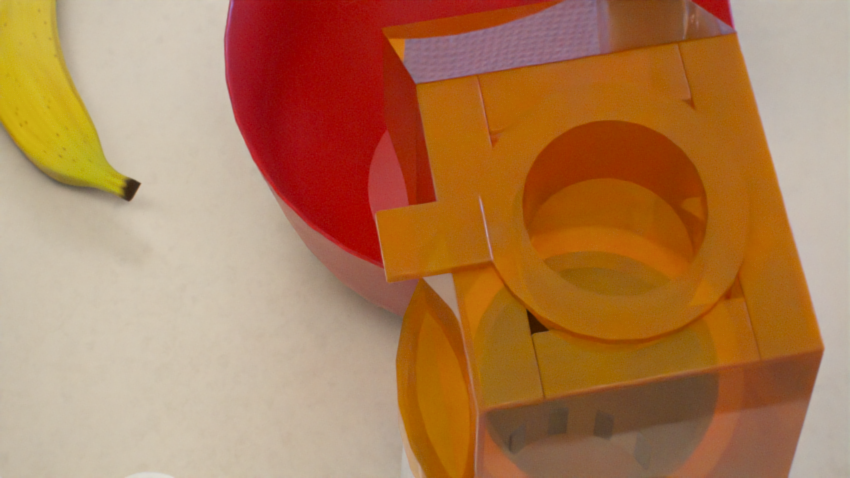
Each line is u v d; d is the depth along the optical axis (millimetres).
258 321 1074
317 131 1094
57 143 1082
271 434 1044
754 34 1158
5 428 1046
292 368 1062
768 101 1138
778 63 1149
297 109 1088
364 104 1116
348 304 1079
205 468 1036
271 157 1051
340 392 1055
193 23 1160
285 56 1082
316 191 1077
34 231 1098
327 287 1083
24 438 1043
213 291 1082
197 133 1127
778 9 1166
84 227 1100
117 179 1078
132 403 1052
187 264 1089
